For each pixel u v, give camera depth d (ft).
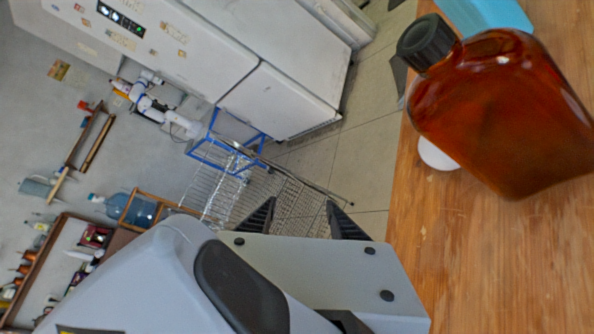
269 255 0.531
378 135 5.925
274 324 0.252
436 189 1.259
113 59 7.710
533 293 0.875
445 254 1.120
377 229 4.997
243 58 5.841
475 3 1.095
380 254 0.555
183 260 0.231
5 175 8.698
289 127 7.797
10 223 8.589
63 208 9.317
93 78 10.371
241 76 6.366
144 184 10.713
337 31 7.602
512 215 0.999
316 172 7.097
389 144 5.586
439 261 1.127
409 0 6.998
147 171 10.840
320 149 7.371
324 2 6.910
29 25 7.273
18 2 6.611
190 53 6.095
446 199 1.206
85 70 10.276
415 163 1.399
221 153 11.995
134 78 8.689
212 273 0.242
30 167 9.040
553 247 0.882
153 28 5.699
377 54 7.121
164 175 11.143
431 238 1.188
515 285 0.916
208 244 0.262
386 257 0.547
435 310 1.067
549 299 0.843
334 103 6.955
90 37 7.115
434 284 1.107
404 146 1.495
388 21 7.335
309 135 8.084
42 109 9.435
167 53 6.277
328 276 0.486
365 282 0.477
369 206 5.345
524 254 0.930
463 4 1.133
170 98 9.175
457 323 0.997
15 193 8.754
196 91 7.331
